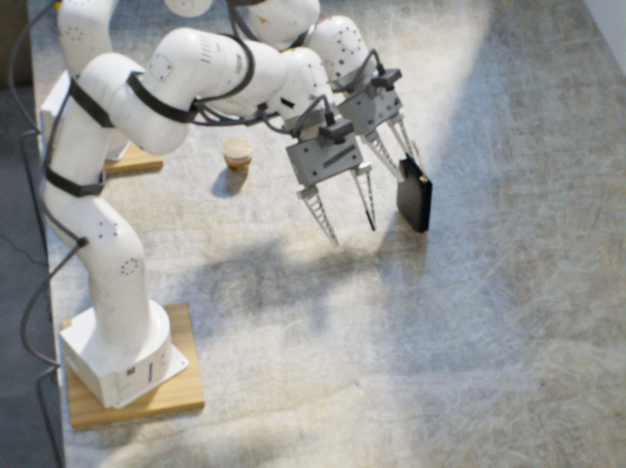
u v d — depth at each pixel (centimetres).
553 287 204.7
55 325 198.4
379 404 189.3
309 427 186.4
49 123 220.2
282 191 218.2
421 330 198.6
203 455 183.1
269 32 199.9
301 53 177.2
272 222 213.4
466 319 200.1
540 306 202.0
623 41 237.4
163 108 159.9
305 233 211.8
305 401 189.5
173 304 199.5
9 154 355.3
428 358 195.0
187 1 196.4
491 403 189.6
